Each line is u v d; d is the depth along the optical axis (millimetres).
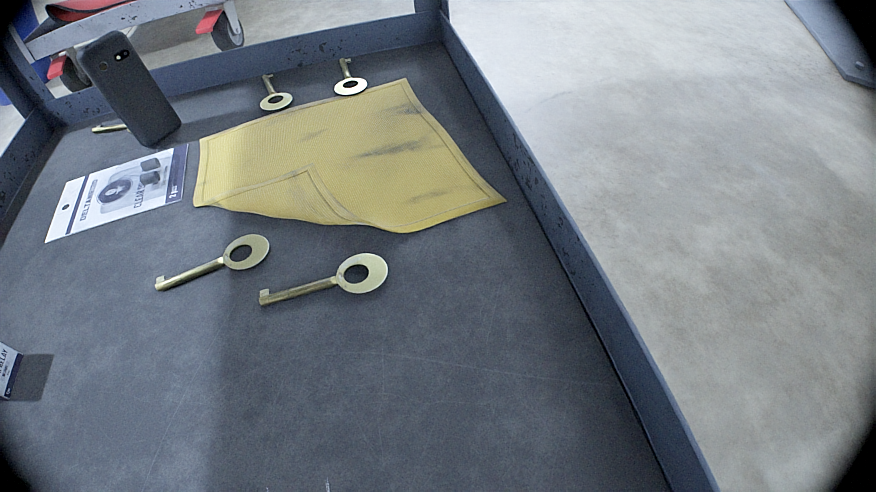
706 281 384
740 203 440
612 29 722
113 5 679
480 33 748
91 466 210
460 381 227
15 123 766
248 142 387
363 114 397
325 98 425
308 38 454
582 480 190
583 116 562
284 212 313
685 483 171
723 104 557
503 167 333
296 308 267
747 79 594
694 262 399
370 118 392
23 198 380
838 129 507
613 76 620
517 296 258
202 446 216
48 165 413
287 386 234
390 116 391
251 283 283
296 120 402
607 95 589
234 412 227
